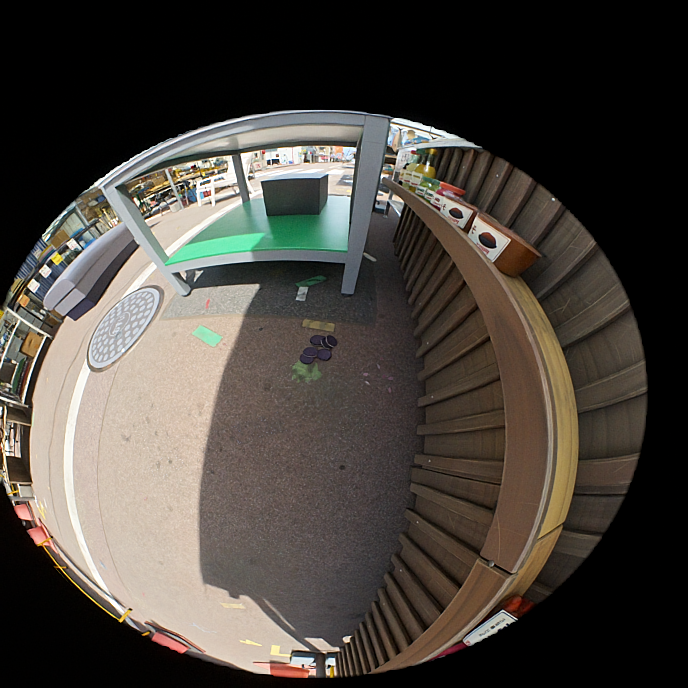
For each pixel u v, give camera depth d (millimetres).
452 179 145
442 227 141
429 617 105
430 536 255
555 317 105
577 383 86
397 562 309
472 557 137
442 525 256
